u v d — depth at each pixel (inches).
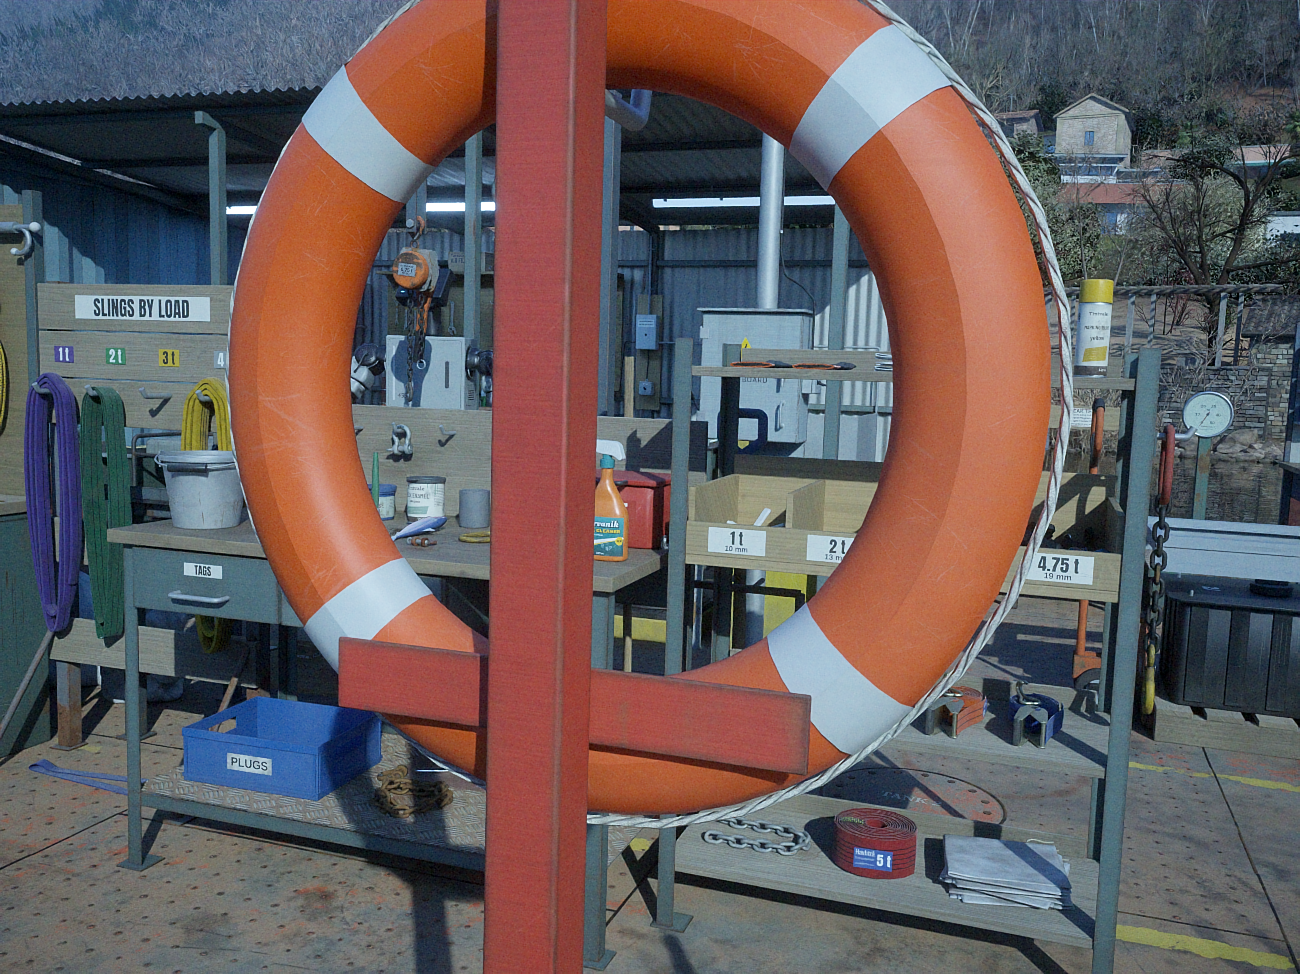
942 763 147.66
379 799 107.98
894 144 30.19
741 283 299.40
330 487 37.92
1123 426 100.55
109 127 246.75
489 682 32.23
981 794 136.63
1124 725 87.41
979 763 148.16
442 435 122.58
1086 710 103.34
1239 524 174.51
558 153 30.00
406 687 35.93
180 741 147.02
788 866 101.08
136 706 109.15
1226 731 156.69
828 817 112.38
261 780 110.18
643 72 33.25
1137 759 151.90
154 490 140.20
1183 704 161.15
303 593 37.97
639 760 34.37
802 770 31.85
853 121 30.50
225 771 111.35
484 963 33.17
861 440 228.83
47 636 139.48
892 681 31.86
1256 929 105.68
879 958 97.94
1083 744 93.98
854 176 30.98
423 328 139.81
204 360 129.37
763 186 174.17
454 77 34.52
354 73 35.58
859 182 30.93
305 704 121.47
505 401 31.21
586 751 33.69
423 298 137.43
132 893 105.60
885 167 30.39
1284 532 172.59
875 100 30.26
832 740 32.67
